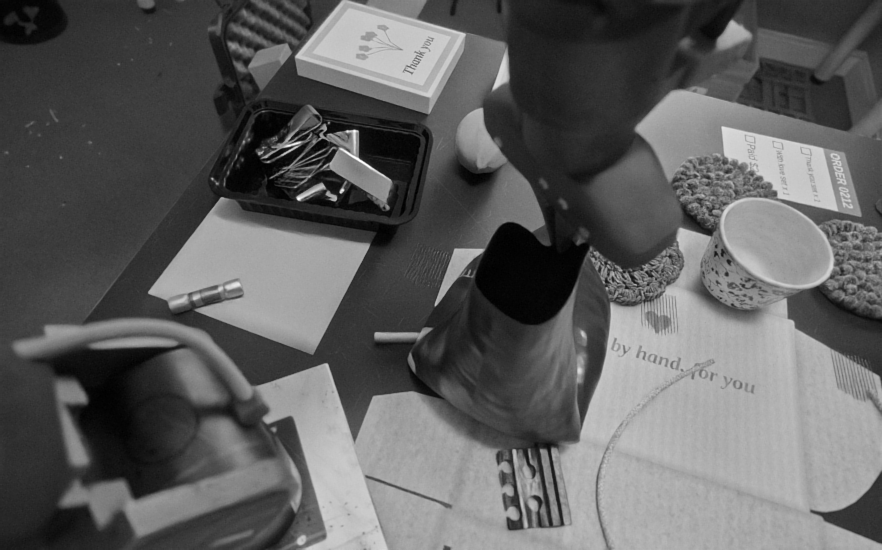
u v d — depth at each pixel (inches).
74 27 67.03
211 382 8.37
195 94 62.39
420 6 75.88
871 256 18.42
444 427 14.28
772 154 21.49
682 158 20.96
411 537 12.76
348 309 16.10
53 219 51.32
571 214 9.54
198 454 7.42
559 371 11.80
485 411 12.14
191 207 17.66
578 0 5.80
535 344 10.13
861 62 72.37
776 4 71.00
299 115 17.79
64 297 46.99
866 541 13.61
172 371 8.11
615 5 5.58
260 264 16.68
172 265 16.39
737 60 9.10
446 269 17.18
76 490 6.05
